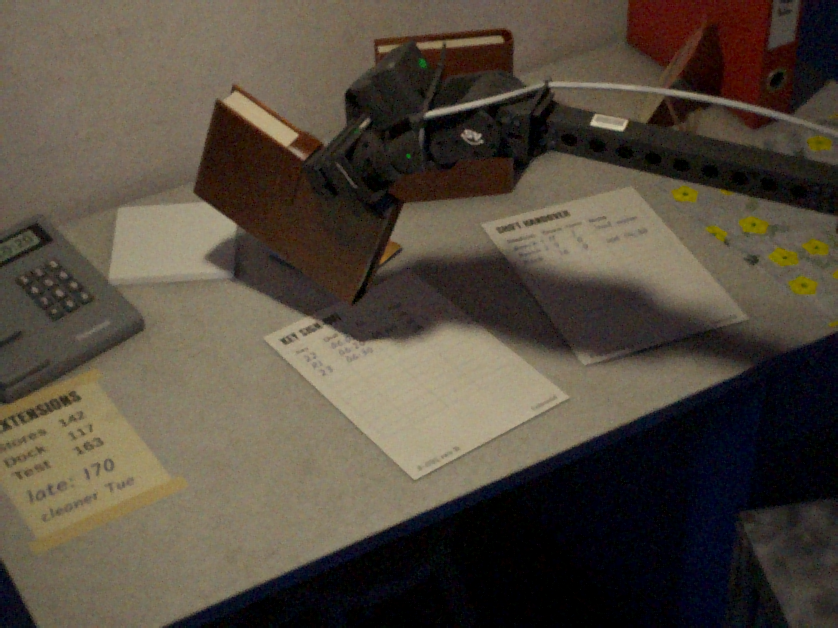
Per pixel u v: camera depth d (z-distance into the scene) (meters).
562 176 2.149
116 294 1.924
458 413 1.791
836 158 2.164
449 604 2.160
